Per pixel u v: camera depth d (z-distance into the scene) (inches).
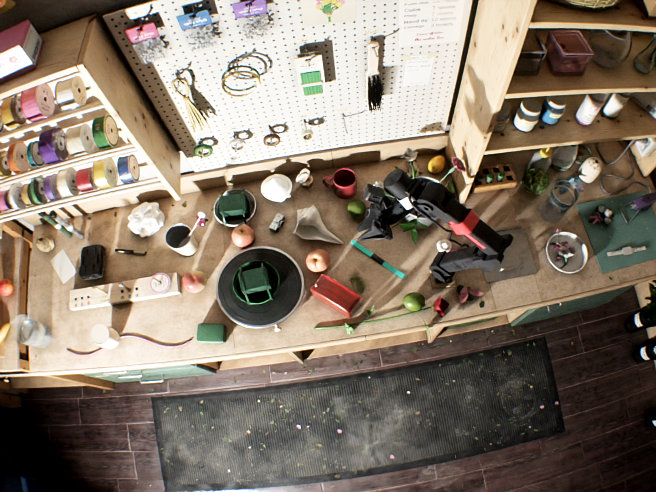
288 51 47.37
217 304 65.57
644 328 88.51
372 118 61.30
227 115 55.88
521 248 66.22
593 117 55.02
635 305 96.68
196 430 91.90
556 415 89.05
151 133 51.84
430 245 67.28
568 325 96.31
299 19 43.24
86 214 72.23
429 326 63.01
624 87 45.52
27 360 68.53
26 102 39.49
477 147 56.24
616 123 57.01
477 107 52.89
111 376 82.46
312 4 41.55
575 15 35.86
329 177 68.29
